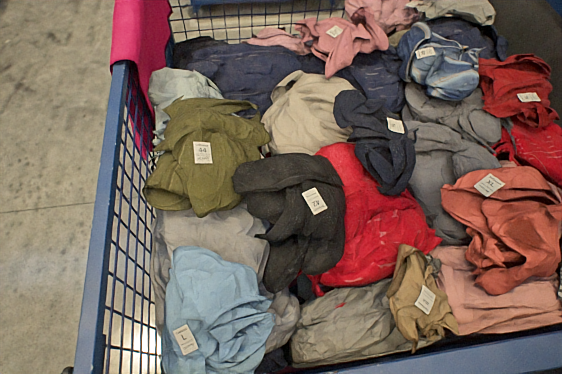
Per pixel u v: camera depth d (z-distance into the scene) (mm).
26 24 2697
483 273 698
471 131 822
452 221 737
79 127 2184
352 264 646
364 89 904
